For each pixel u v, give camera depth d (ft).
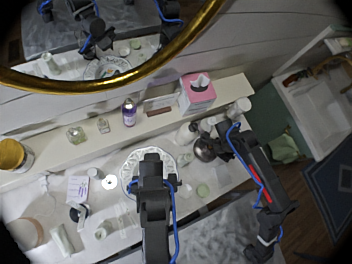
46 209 1.977
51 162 1.750
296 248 5.711
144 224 1.072
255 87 4.289
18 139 1.679
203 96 2.023
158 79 1.919
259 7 1.450
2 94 1.052
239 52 2.144
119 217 2.179
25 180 1.844
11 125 1.413
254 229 2.530
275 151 4.175
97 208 2.149
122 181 2.261
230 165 2.826
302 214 6.218
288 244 5.687
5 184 1.542
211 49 1.811
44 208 1.974
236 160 2.883
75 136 1.698
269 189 1.551
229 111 2.727
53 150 1.793
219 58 2.075
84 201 2.070
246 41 1.952
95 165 2.308
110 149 2.276
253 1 1.346
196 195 2.532
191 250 2.222
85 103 1.709
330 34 2.613
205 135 2.266
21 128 1.539
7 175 1.575
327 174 7.183
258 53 2.414
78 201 2.051
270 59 2.852
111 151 2.397
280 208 1.490
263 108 4.374
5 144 1.419
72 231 1.983
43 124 1.677
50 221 1.947
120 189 2.296
